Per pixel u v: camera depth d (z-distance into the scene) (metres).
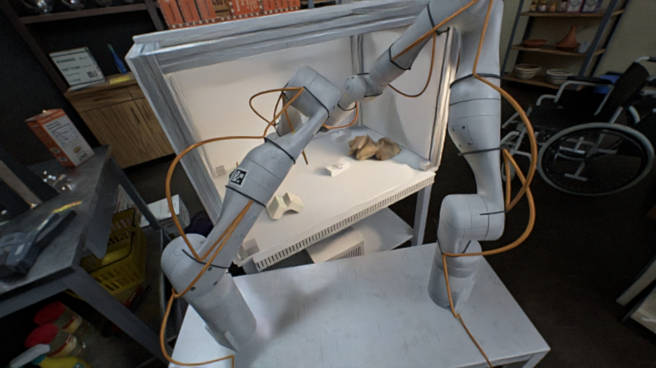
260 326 0.672
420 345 0.600
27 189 0.983
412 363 0.574
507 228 1.701
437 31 0.510
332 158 1.281
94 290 0.836
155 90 0.510
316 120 0.530
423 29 0.530
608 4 2.799
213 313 0.533
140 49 0.551
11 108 1.601
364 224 1.546
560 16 3.166
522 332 0.600
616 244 1.526
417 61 1.028
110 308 0.893
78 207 0.972
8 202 0.951
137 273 1.365
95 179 1.129
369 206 0.981
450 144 2.611
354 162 1.231
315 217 0.959
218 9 1.199
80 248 0.819
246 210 0.464
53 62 2.263
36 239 0.807
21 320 1.108
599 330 1.186
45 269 0.742
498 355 0.569
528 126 0.353
